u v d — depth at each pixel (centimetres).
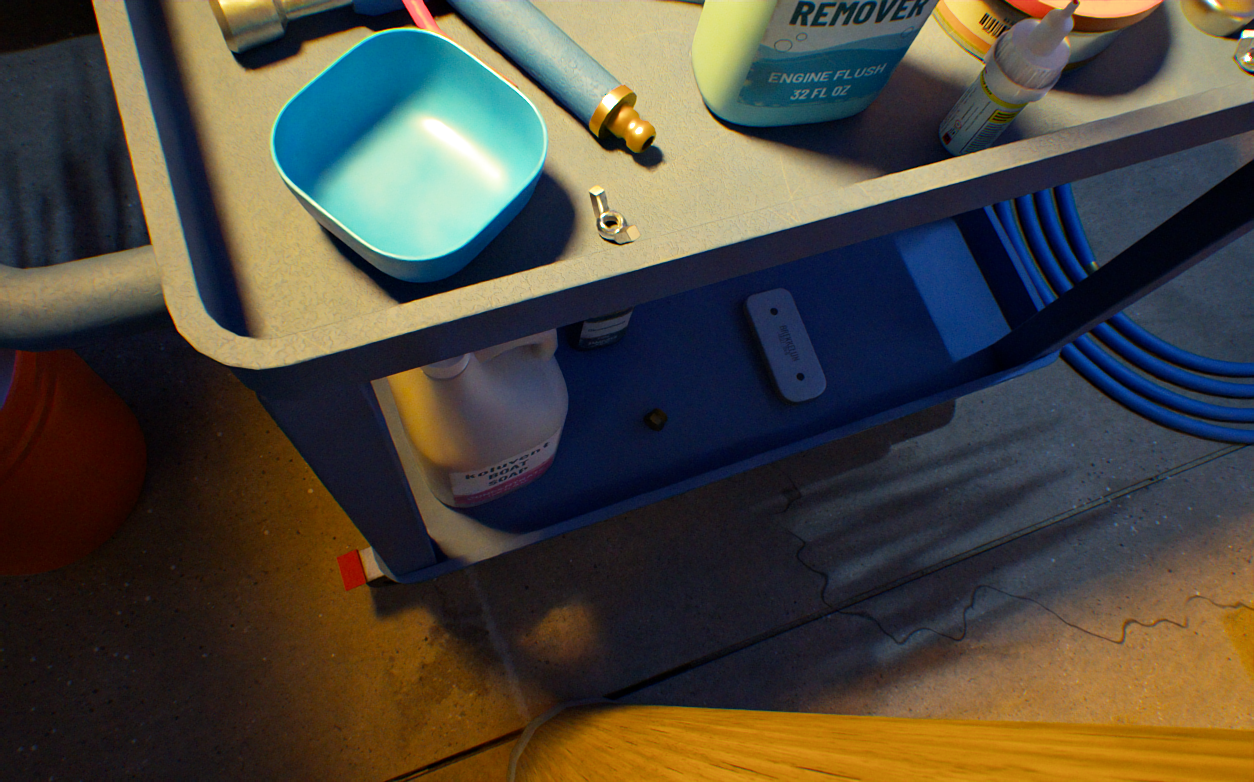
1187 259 84.4
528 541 93.2
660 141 43.5
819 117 44.1
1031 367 108.9
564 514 100.0
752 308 109.7
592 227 41.5
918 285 116.5
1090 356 135.0
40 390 80.1
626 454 103.3
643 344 108.0
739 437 106.0
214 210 39.0
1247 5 50.4
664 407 105.8
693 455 104.4
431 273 36.4
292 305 38.1
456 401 76.1
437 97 41.0
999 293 117.6
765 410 107.6
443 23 43.9
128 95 34.4
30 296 31.8
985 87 41.8
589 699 100.0
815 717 32.0
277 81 41.5
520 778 82.2
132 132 34.0
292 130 37.0
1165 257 86.5
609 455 102.9
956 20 47.4
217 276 37.5
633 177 42.7
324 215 34.9
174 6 42.0
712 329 110.0
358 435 45.8
